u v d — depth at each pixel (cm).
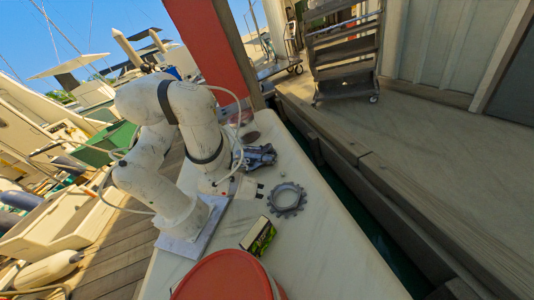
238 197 43.9
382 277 31.1
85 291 119.5
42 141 349.7
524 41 94.1
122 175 35.7
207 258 29.4
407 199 83.0
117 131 223.0
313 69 192.6
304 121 200.8
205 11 83.7
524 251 67.3
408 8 143.9
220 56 95.9
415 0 136.8
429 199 79.6
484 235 64.0
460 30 116.9
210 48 92.6
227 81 104.1
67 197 171.9
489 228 75.8
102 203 176.0
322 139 163.6
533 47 92.1
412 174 106.9
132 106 27.1
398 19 155.5
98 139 247.7
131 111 27.5
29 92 387.2
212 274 27.5
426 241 79.5
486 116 122.2
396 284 30.8
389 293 29.2
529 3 87.5
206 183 41.0
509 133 106.7
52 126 387.6
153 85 27.8
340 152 138.4
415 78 160.4
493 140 106.6
